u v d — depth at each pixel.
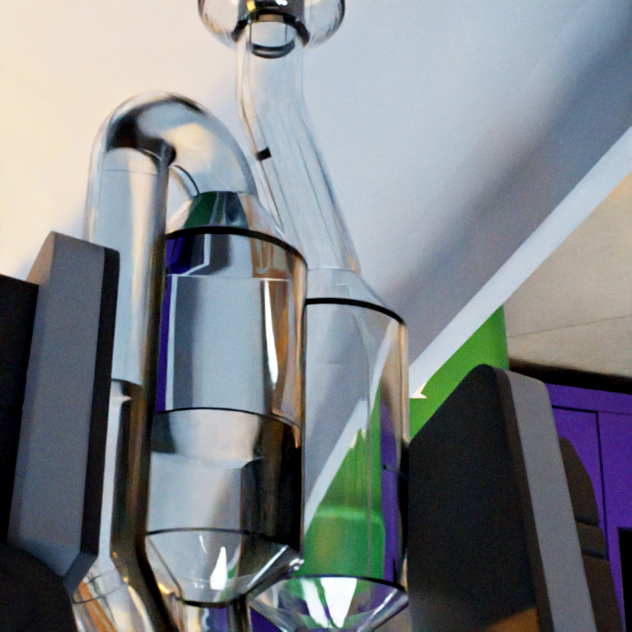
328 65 0.221
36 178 0.254
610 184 0.211
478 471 0.143
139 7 0.208
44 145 0.244
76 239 0.130
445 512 0.147
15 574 0.102
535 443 0.141
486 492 0.140
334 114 0.234
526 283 2.173
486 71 0.222
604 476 2.361
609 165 0.206
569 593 0.129
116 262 0.130
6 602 0.098
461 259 0.258
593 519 0.143
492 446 0.142
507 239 0.238
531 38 0.214
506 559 0.133
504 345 1.706
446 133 0.239
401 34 0.214
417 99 0.230
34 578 0.102
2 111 0.234
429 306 0.271
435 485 0.151
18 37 0.215
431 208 0.262
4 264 0.285
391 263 0.282
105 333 0.123
